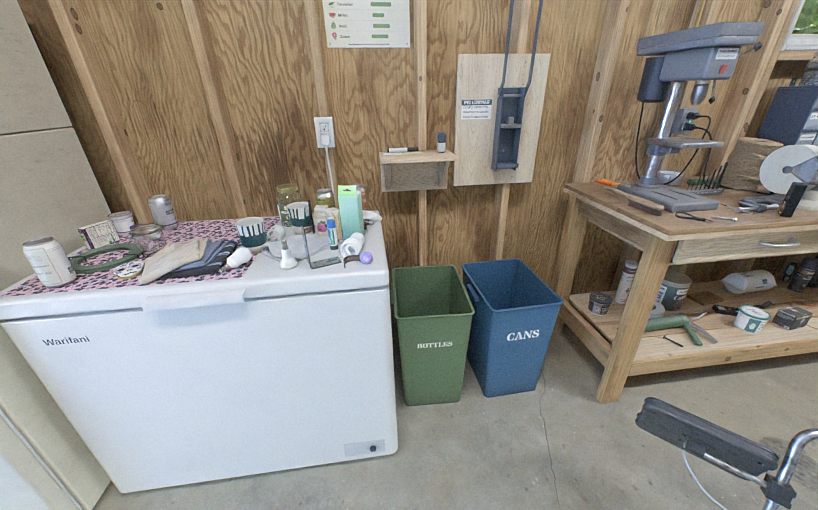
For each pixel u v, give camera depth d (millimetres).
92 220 1208
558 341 1884
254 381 1019
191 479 1174
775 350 1510
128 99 1291
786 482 834
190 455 1121
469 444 1342
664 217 1158
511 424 1420
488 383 1494
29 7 1138
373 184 1570
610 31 1366
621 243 1920
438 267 1627
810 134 1484
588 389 1579
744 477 882
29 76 1018
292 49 1293
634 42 1454
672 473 1228
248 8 1220
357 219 1060
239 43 1262
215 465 1159
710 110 1639
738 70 1571
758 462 846
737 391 1555
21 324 835
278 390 1048
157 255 960
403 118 1460
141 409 1006
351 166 1519
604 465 1259
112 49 1218
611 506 1135
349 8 1260
